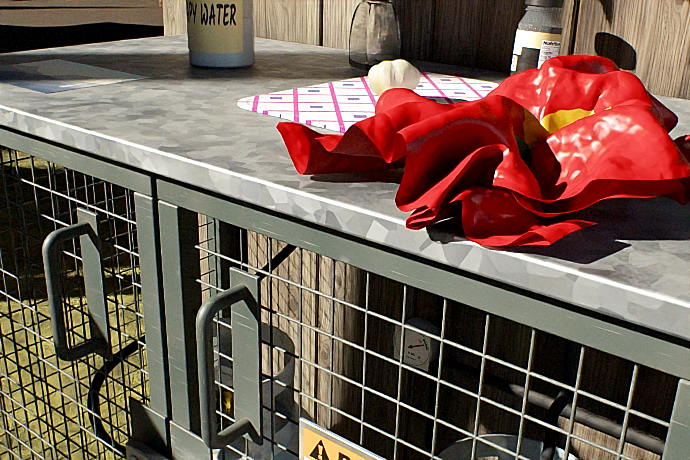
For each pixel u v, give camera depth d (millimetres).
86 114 672
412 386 1194
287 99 737
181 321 643
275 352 1370
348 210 470
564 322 419
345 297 1222
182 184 592
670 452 400
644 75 846
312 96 754
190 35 899
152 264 647
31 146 718
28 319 2131
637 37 839
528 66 818
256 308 578
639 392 952
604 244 420
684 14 803
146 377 1876
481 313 1069
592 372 986
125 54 992
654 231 441
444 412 1160
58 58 950
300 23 1130
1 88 769
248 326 589
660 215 468
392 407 1225
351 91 783
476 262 422
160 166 574
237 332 600
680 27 809
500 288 439
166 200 610
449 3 970
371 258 493
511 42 932
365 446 1288
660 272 387
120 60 947
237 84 820
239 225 564
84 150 632
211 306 552
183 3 1243
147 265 652
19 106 695
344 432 1310
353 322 1226
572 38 887
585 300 388
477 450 913
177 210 606
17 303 2218
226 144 591
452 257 431
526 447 909
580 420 970
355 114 685
